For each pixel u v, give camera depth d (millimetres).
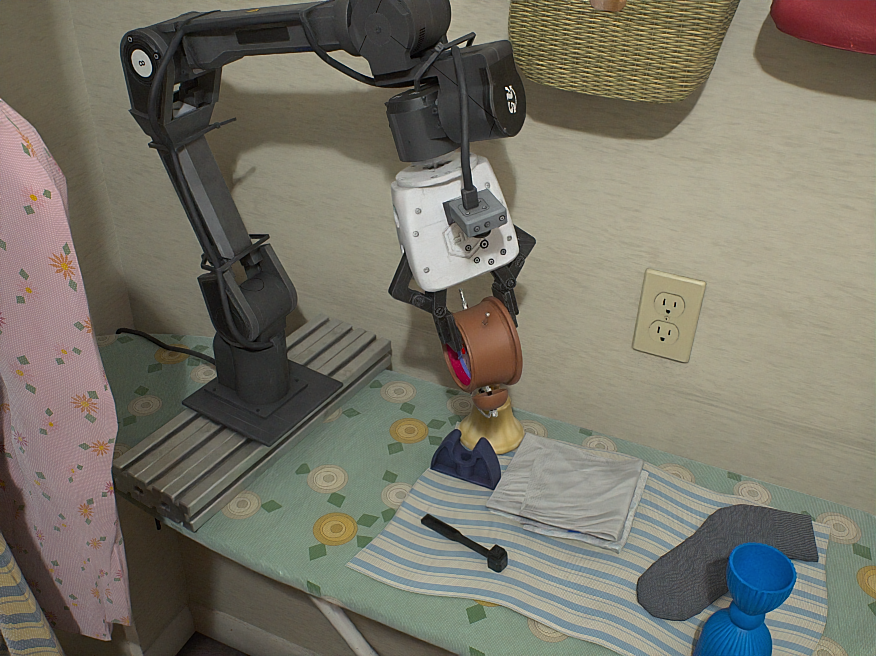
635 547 947
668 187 968
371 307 1241
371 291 1226
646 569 923
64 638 1164
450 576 908
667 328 1049
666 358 1079
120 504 1579
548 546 946
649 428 1143
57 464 685
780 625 868
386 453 1064
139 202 1332
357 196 1153
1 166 536
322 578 908
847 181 885
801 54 844
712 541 947
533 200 1046
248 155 1196
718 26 776
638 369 1104
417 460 1055
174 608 1835
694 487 1022
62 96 1225
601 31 807
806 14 735
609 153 977
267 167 1193
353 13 717
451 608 879
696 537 950
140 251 1387
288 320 1325
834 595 902
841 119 858
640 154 962
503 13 947
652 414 1130
